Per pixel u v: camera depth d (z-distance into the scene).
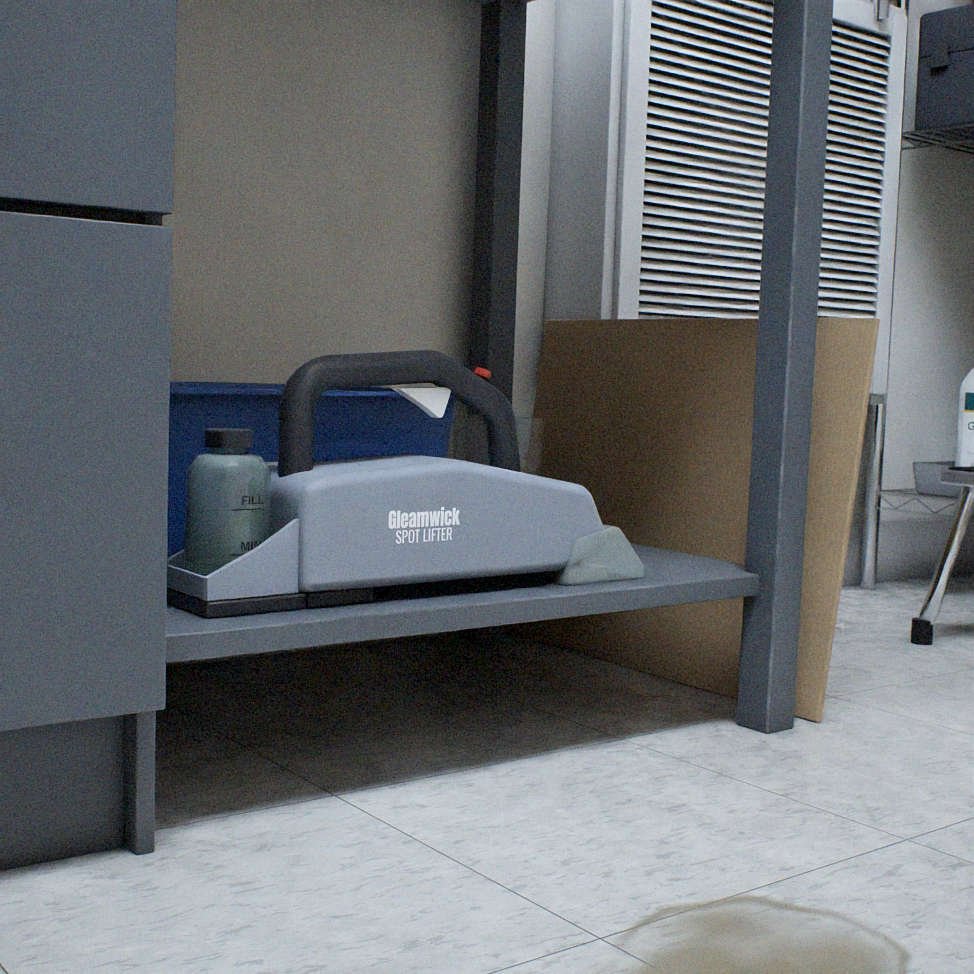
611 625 1.521
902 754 1.185
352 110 1.499
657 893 0.851
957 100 1.964
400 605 1.019
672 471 1.472
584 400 1.600
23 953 0.731
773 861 0.913
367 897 0.828
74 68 0.788
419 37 1.545
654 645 1.464
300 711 1.261
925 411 2.222
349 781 1.057
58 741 0.862
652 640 1.467
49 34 0.777
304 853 0.898
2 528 0.788
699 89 1.660
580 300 1.640
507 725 1.239
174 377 1.399
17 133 0.771
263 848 0.905
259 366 1.459
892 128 1.901
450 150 1.586
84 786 0.876
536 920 0.803
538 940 0.775
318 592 0.994
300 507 0.975
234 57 1.406
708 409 1.439
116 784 0.890
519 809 1.004
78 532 0.816
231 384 1.332
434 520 1.044
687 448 1.458
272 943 0.757
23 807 0.852
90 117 0.796
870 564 2.100
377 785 1.049
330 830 0.945
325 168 1.485
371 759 1.117
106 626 0.833
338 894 0.831
